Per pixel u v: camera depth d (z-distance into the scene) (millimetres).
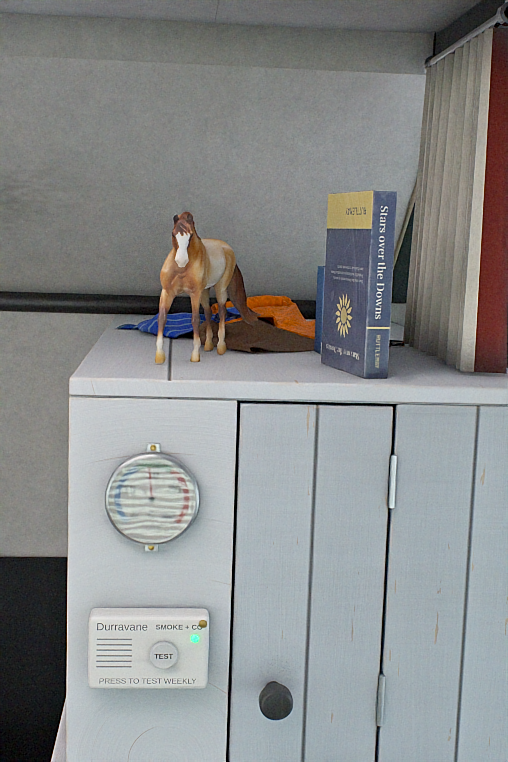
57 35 1269
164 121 1366
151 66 1287
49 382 1702
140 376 961
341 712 1005
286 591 983
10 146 1399
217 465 960
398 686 1004
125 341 1265
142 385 945
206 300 1175
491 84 1025
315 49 1294
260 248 1595
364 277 991
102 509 958
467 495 982
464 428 973
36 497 1727
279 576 981
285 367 1064
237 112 1355
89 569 965
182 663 955
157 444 952
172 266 1054
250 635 987
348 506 976
